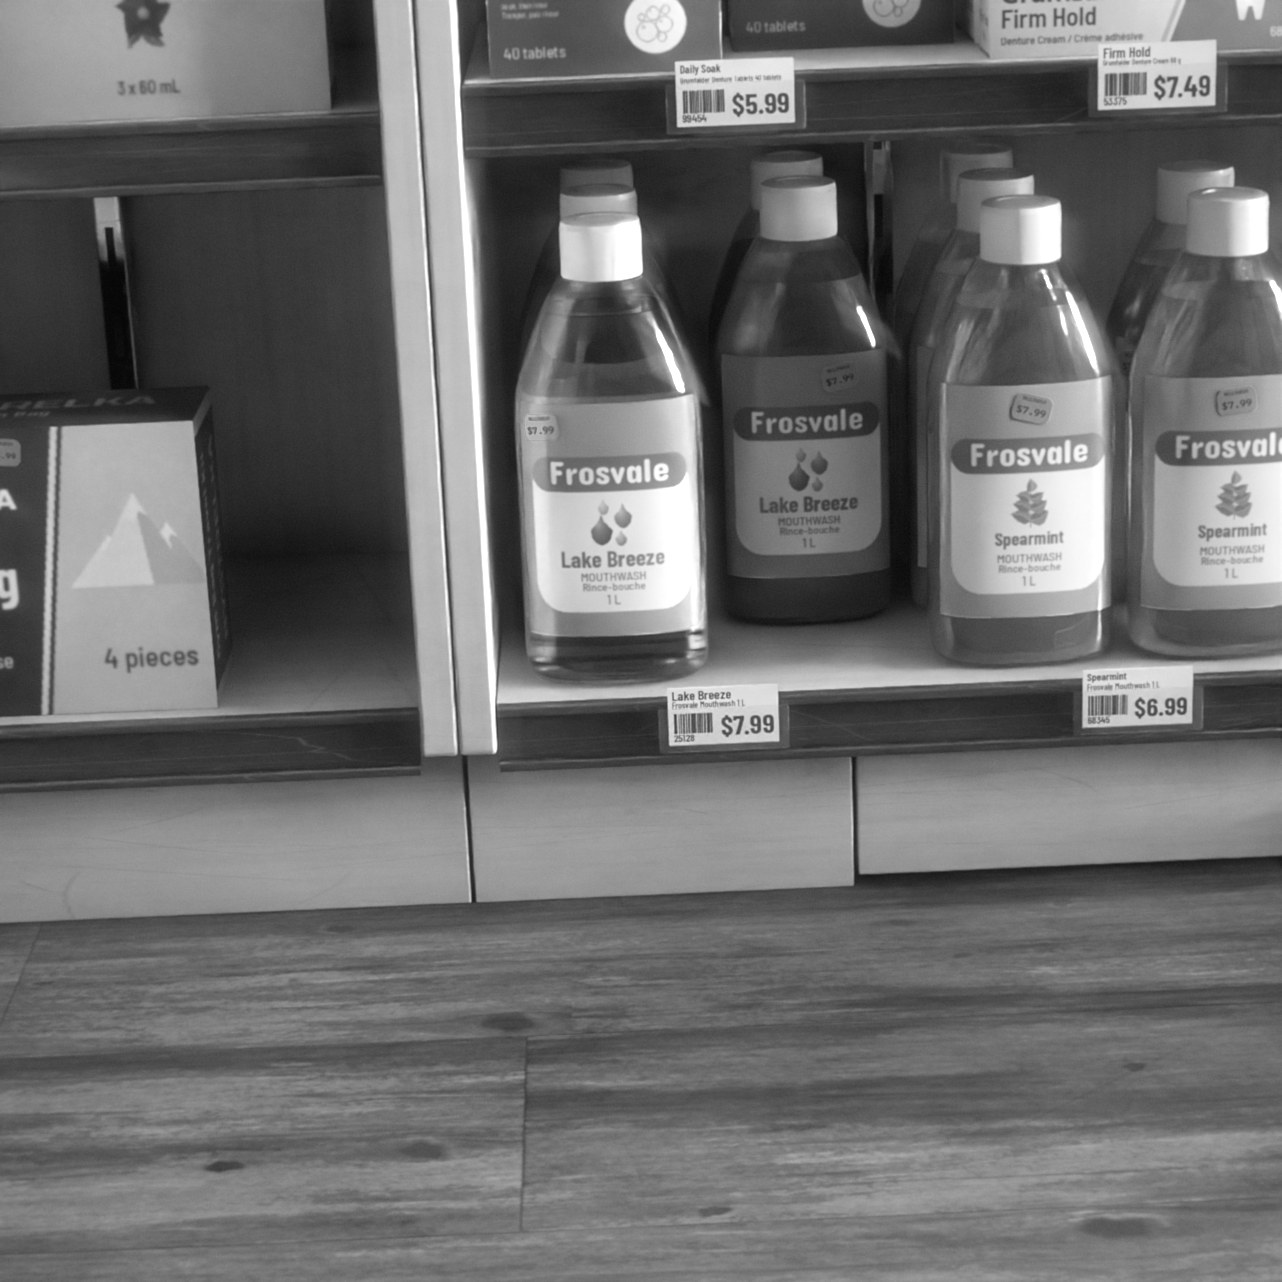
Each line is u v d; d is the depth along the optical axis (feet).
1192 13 4.574
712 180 5.511
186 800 5.022
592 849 5.067
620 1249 3.969
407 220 4.567
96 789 4.867
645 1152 4.223
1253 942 4.818
